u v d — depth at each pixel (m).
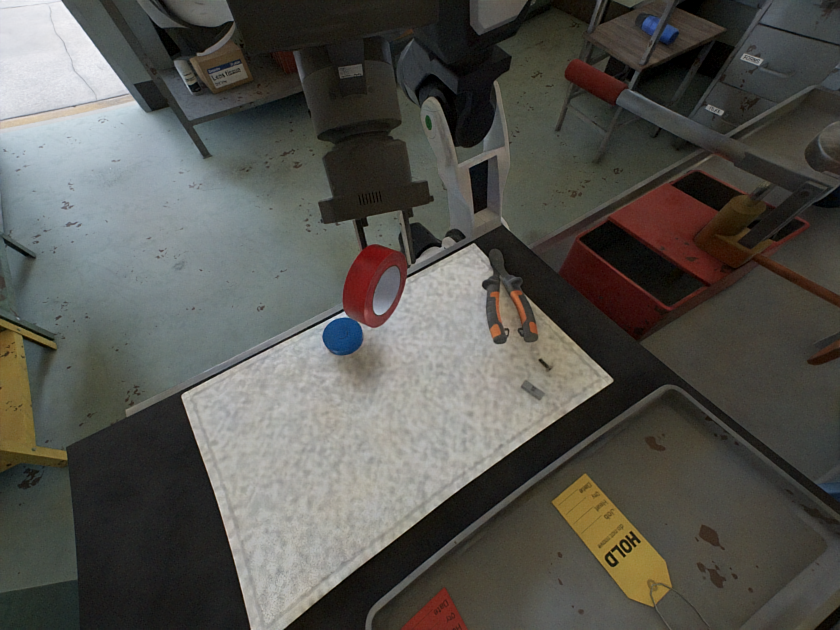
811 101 1.020
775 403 0.655
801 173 0.507
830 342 0.684
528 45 2.833
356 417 0.479
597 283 0.672
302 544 0.411
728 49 2.346
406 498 0.428
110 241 2.003
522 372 0.500
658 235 0.649
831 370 0.681
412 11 0.238
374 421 0.475
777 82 1.751
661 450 0.445
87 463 0.475
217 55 2.220
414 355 0.521
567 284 0.578
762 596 0.381
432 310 0.559
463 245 0.631
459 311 0.556
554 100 2.483
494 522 0.411
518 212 1.997
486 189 0.978
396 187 0.366
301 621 0.384
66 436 1.484
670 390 0.463
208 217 2.079
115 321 1.745
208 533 0.427
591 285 0.687
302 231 2.002
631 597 0.378
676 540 0.401
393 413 0.479
